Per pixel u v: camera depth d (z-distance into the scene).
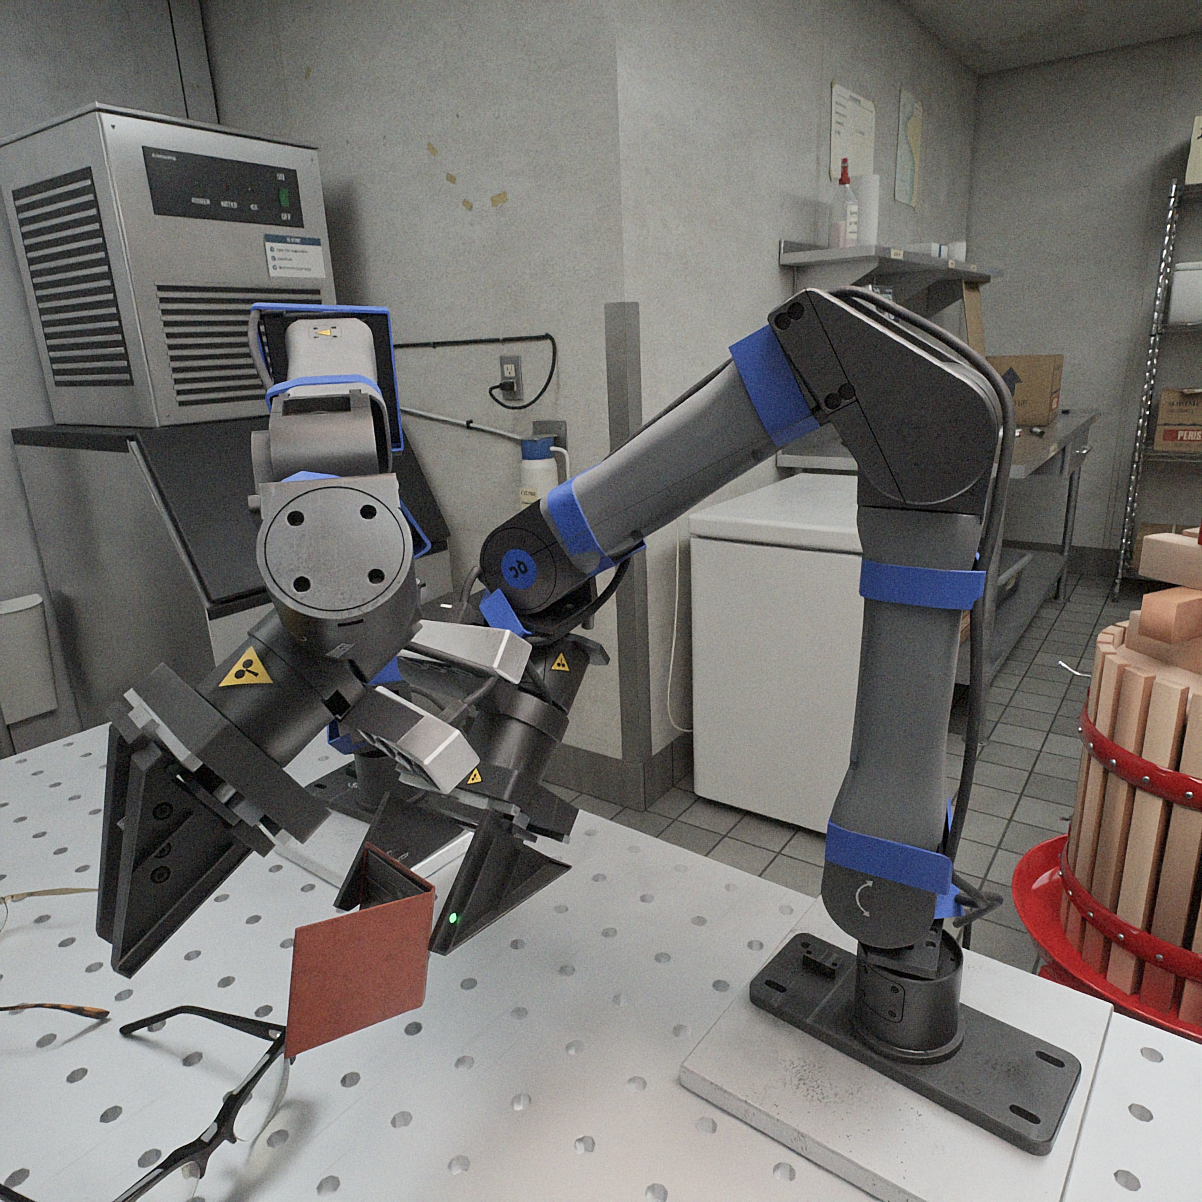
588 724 2.436
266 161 2.126
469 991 0.610
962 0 3.211
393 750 0.452
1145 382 3.728
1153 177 3.892
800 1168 0.470
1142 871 1.208
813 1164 0.472
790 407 0.426
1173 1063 0.526
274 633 0.393
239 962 0.649
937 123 3.751
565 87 1.947
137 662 2.172
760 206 2.498
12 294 2.251
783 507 2.210
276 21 2.408
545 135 2.010
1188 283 3.621
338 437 0.420
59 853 0.813
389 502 0.351
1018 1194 0.434
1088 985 1.228
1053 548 4.541
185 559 1.914
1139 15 3.451
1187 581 1.216
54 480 2.168
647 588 2.266
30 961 0.660
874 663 0.451
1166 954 1.195
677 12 2.021
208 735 0.345
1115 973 1.275
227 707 0.378
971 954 0.601
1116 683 1.216
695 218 2.212
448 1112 0.514
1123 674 1.197
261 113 2.542
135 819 0.352
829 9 2.699
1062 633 3.650
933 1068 0.498
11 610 2.253
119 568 2.091
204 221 2.019
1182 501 4.157
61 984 0.634
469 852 0.476
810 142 2.717
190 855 0.382
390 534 0.346
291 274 2.219
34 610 2.297
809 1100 0.492
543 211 2.068
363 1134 0.502
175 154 1.941
